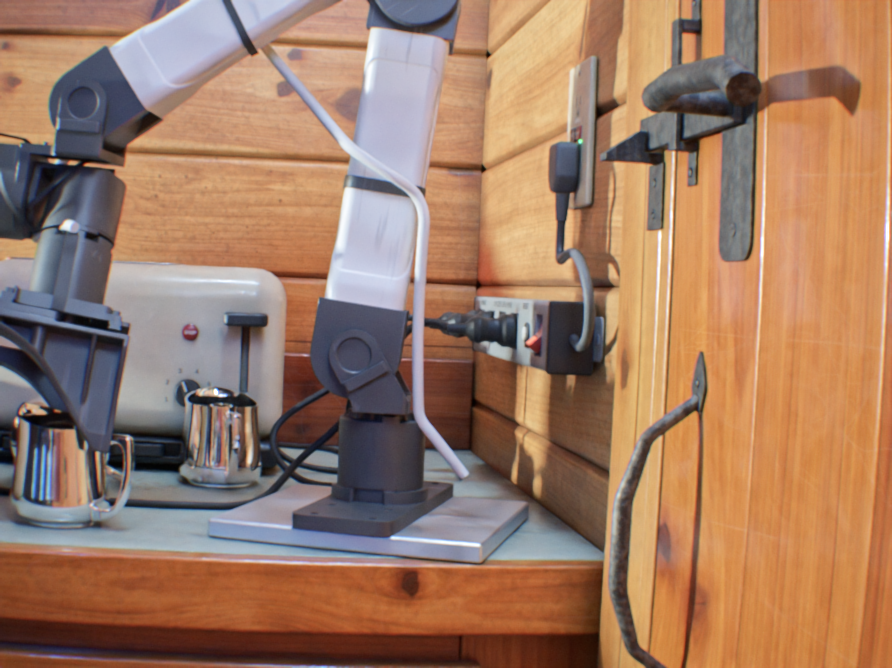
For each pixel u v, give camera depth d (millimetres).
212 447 1097
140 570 814
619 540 660
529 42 1243
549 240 1127
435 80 927
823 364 520
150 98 920
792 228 558
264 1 926
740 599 596
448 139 1475
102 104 911
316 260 1458
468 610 846
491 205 1413
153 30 924
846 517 490
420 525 905
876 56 477
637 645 665
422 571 840
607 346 928
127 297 1165
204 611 821
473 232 1482
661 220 742
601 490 925
